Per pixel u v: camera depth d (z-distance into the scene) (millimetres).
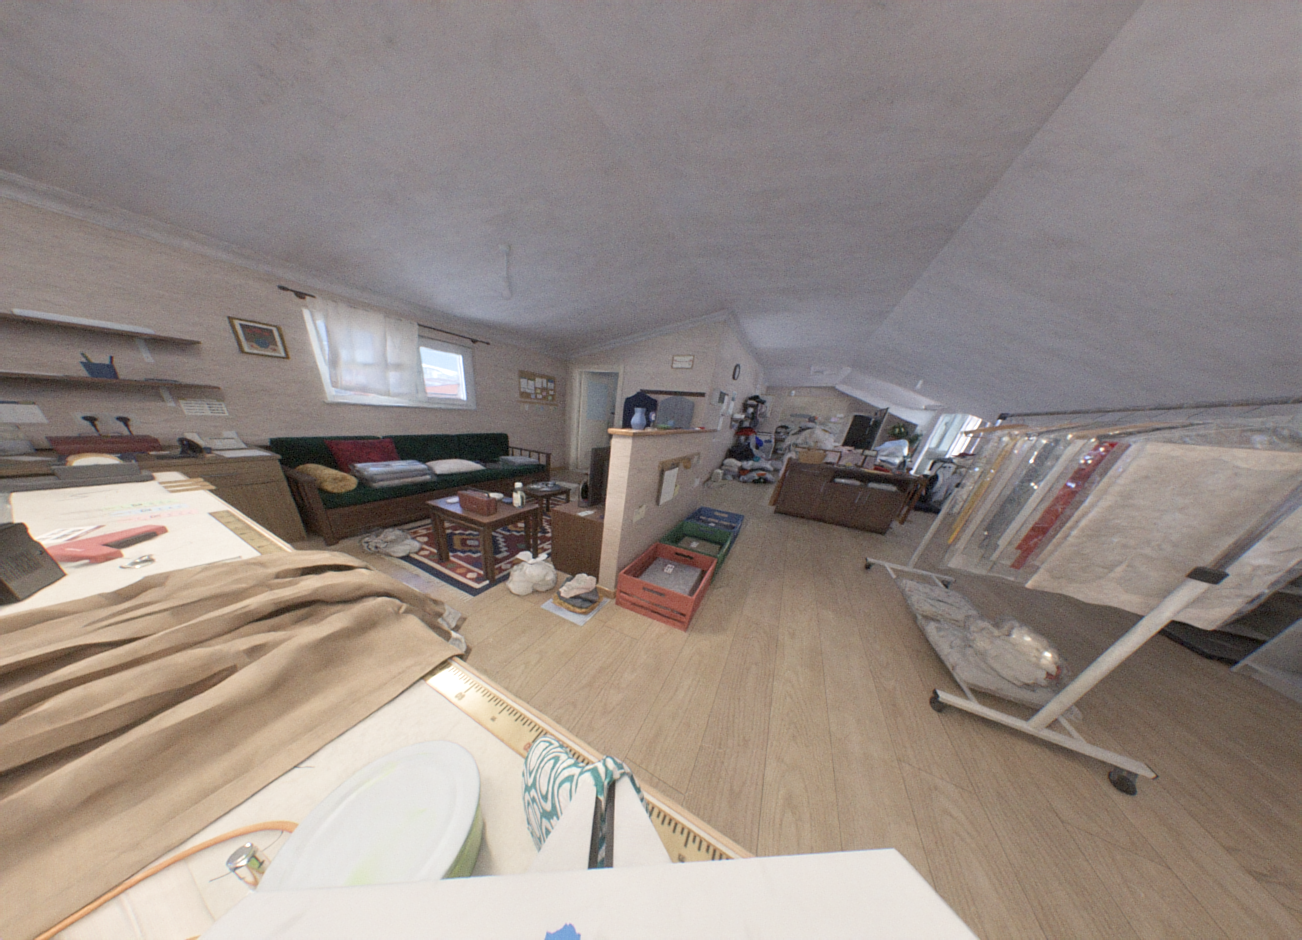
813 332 3361
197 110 997
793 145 1148
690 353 3320
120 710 239
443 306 2450
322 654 311
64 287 1332
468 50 899
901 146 1110
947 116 992
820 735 968
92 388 1449
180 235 1494
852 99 969
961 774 891
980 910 635
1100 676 841
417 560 1766
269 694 275
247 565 441
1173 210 1064
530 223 1613
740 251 1899
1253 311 1286
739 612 1556
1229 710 1210
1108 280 1434
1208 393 1900
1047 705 930
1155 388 2078
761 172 1286
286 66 904
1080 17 737
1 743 211
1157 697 1243
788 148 1162
